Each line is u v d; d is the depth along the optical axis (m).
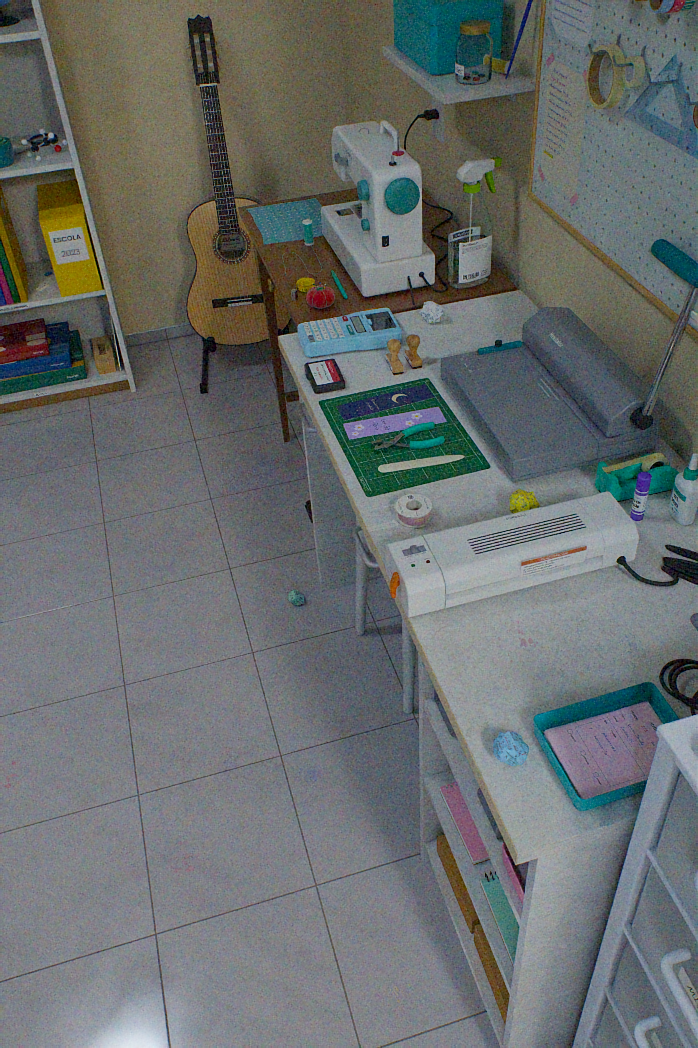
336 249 2.125
